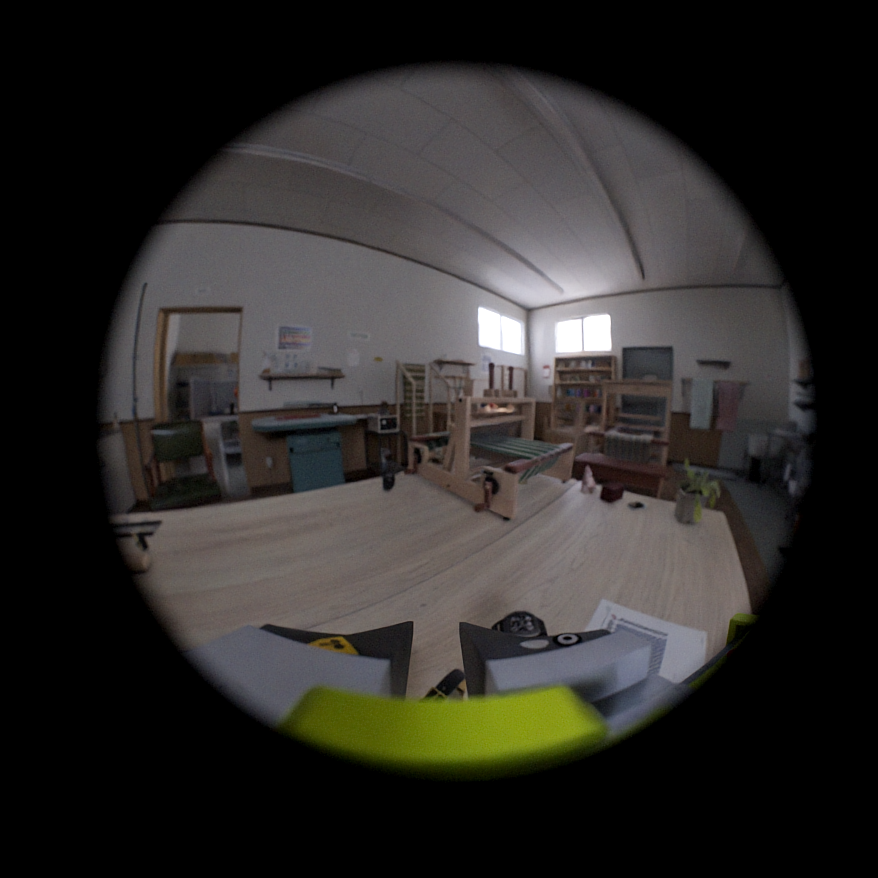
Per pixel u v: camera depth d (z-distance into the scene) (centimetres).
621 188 124.8
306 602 29.7
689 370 274.7
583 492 78.6
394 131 93.5
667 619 22.1
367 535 53.7
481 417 359.1
